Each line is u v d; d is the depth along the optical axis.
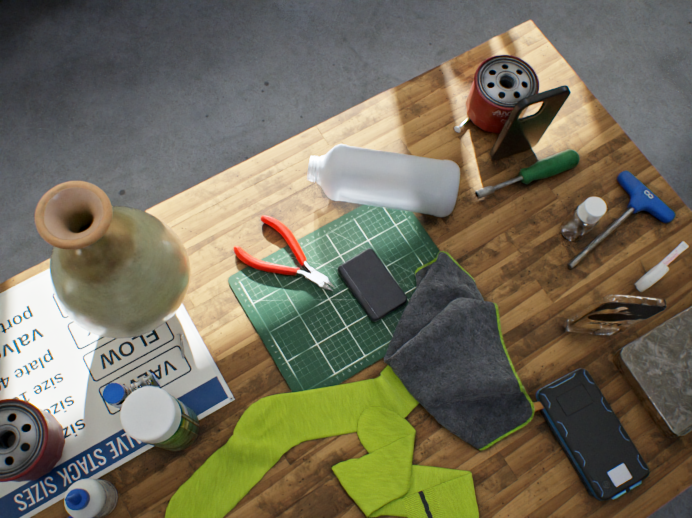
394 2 2.242
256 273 0.987
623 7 2.273
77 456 0.889
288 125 2.062
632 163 1.078
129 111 2.058
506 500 0.893
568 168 1.052
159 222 0.848
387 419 0.916
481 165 1.066
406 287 0.989
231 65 2.130
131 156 2.005
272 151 1.061
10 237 1.902
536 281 1.002
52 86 2.079
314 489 0.889
